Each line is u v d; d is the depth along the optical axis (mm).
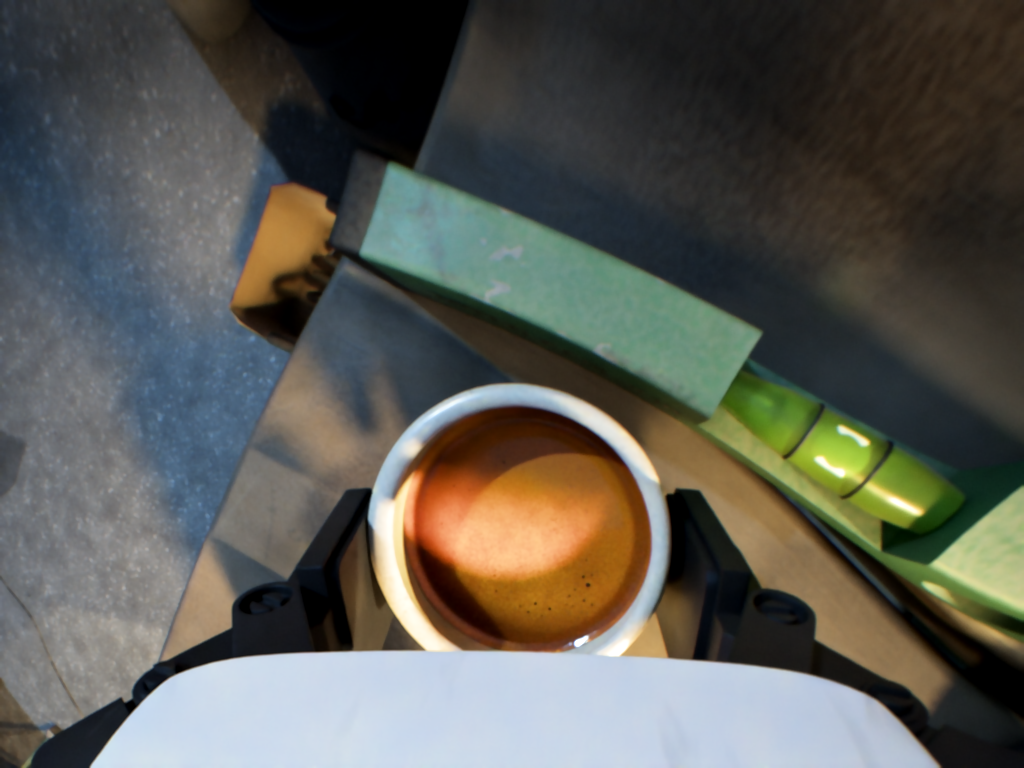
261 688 68
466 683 62
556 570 118
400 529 122
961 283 96
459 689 61
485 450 111
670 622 113
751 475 125
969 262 95
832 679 73
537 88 104
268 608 97
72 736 93
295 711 63
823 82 93
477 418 108
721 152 99
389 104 523
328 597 103
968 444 104
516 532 118
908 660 126
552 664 64
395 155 606
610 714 55
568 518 112
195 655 100
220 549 196
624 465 101
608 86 100
